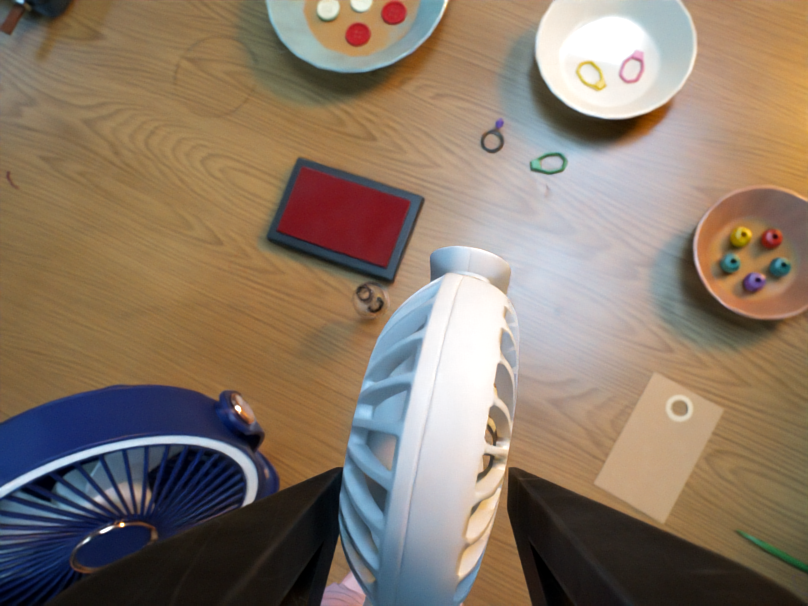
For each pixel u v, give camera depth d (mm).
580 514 108
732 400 453
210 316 504
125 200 527
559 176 490
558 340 472
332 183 496
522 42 510
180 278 511
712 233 461
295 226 494
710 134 483
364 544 116
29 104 550
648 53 491
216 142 526
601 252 478
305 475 478
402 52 492
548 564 111
